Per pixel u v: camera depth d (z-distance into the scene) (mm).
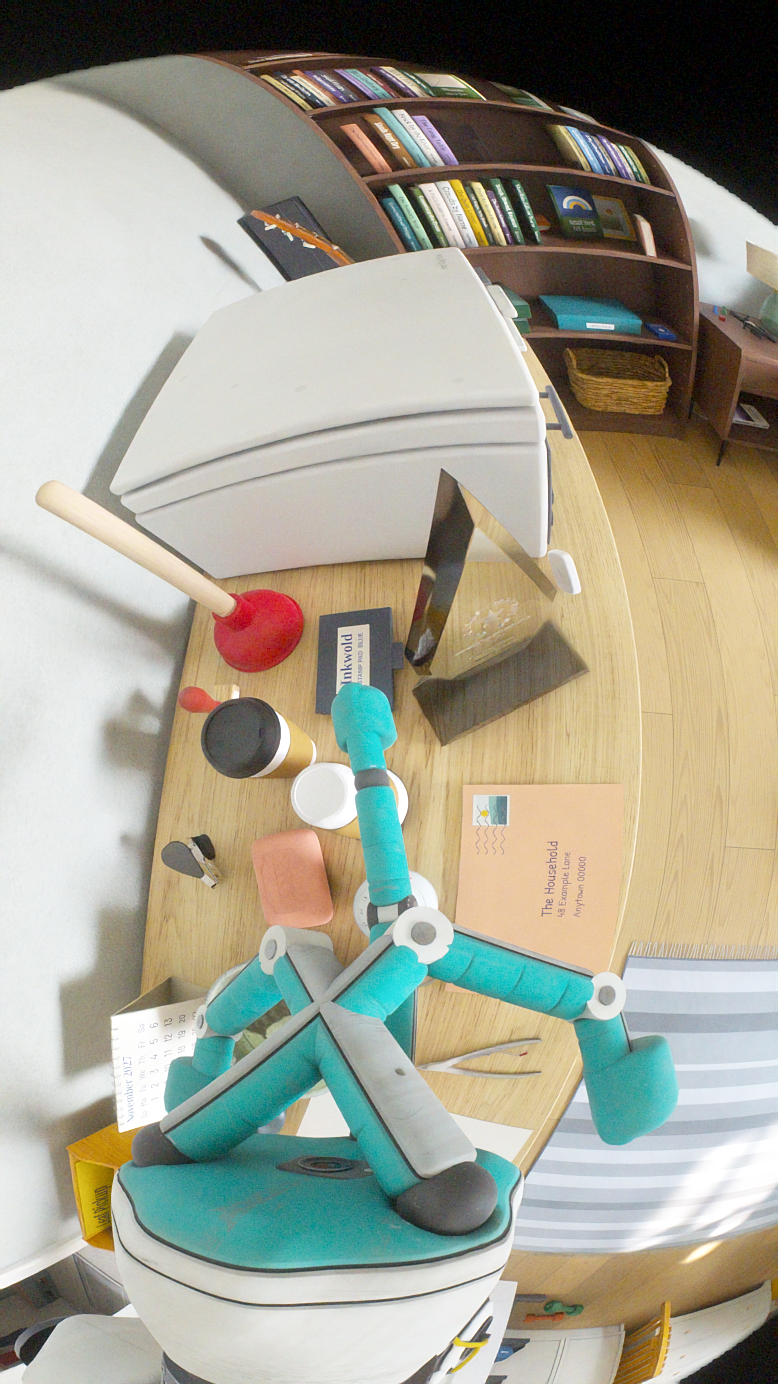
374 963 83
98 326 285
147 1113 333
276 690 430
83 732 407
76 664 390
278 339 249
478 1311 93
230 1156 63
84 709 405
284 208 315
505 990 78
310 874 359
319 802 277
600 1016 68
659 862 766
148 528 375
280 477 282
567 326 511
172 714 515
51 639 361
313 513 324
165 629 488
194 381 292
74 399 306
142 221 222
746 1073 447
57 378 279
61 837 392
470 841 319
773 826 590
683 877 723
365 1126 52
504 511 260
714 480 654
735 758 676
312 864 361
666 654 799
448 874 326
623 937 782
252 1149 69
